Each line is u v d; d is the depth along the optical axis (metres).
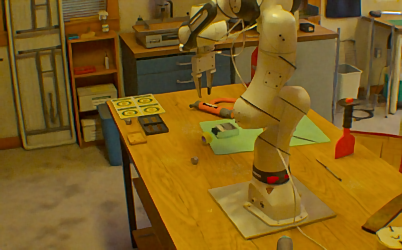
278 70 1.516
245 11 1.486
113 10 4.176
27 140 4.219
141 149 2.170
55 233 3.115
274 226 1.612
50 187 3.655
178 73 3.837
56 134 4.292
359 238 1.552
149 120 2.452
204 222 1.663
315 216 1.662
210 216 1.695
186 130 2.345
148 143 2.224
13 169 3.909
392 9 5.091
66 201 3.478
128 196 2.857
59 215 3.310
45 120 4.193
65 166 3.963
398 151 3.064
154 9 4.308
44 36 4.019
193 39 1.823
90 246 3.000
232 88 2.862
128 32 4.302
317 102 4.328
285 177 1.651
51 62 4.102
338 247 1.515
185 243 1.556
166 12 4.352
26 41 3.980
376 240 1.345
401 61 4.890
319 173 1.951
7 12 3.834
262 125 1.574
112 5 4.159
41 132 4.219
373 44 5.004
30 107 4.146
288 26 1.469
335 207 1.725
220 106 2.539
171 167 2.018
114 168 3.933
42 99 4.117
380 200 1.754
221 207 1.729
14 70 3.991
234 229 1.623
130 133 2.302
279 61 1.503
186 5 4.388
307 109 1.640
